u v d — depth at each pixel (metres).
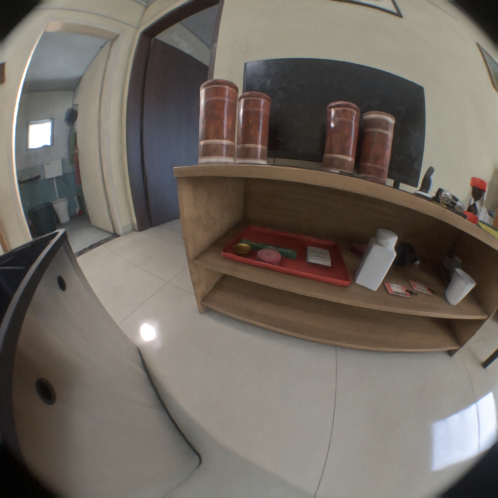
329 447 0.139
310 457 0.125
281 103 0.400
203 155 0.306
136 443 0.058
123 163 1.009
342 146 0.301
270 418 0.242
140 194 1.190
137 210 1.202
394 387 0.232
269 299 0.566
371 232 0.574
